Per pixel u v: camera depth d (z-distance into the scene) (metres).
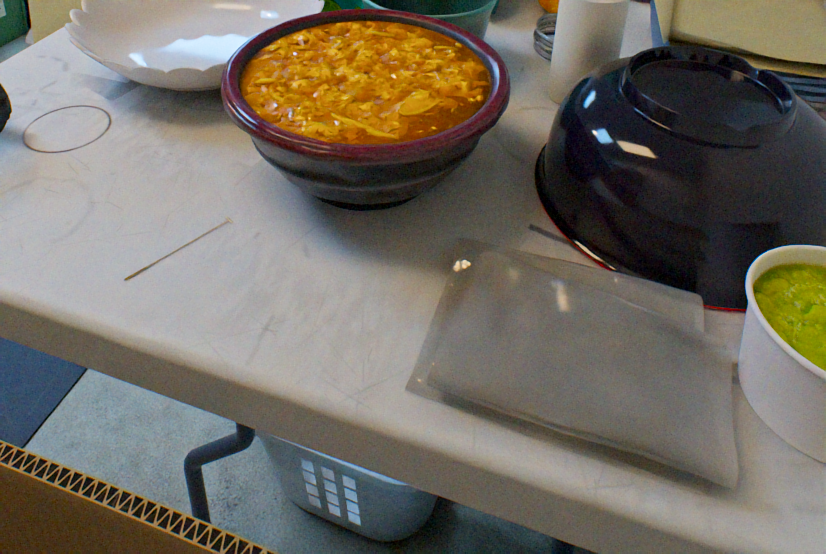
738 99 0.442
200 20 0.706
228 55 0.642
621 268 0.416
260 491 1.156
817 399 0.304
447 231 0.451
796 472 0.314
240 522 1.113
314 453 0.948
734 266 0.388
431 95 0.456
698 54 0.485
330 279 0.413
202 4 0.720
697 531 0.294
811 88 0.563
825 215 0.390
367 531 1.078
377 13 0.558
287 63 0.498
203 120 0.564
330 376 0.355
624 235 0.411
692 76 0.468
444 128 0.425
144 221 0.456
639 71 0.474
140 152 0.524
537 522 0.323
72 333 0.391
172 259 0.426
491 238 0.446
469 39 0.518
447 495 0.337
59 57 0.657
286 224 0.455
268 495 1.150
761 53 0.559
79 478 0.365
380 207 0.468
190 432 1.246
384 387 0.350
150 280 0.411
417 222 0.458
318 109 0.437
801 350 0.318
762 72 0.459
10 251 0.431
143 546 0.356
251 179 0.497
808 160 0.396
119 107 0.580
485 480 0.323
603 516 0.306
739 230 0.381
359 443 0.344
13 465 0.371
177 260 0.426
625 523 0.303
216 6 0.720
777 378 0.319
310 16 0.549
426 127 0.426
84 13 0.632
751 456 0.320
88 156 0.519
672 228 0.392
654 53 0.483
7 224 0.452
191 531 0.343
